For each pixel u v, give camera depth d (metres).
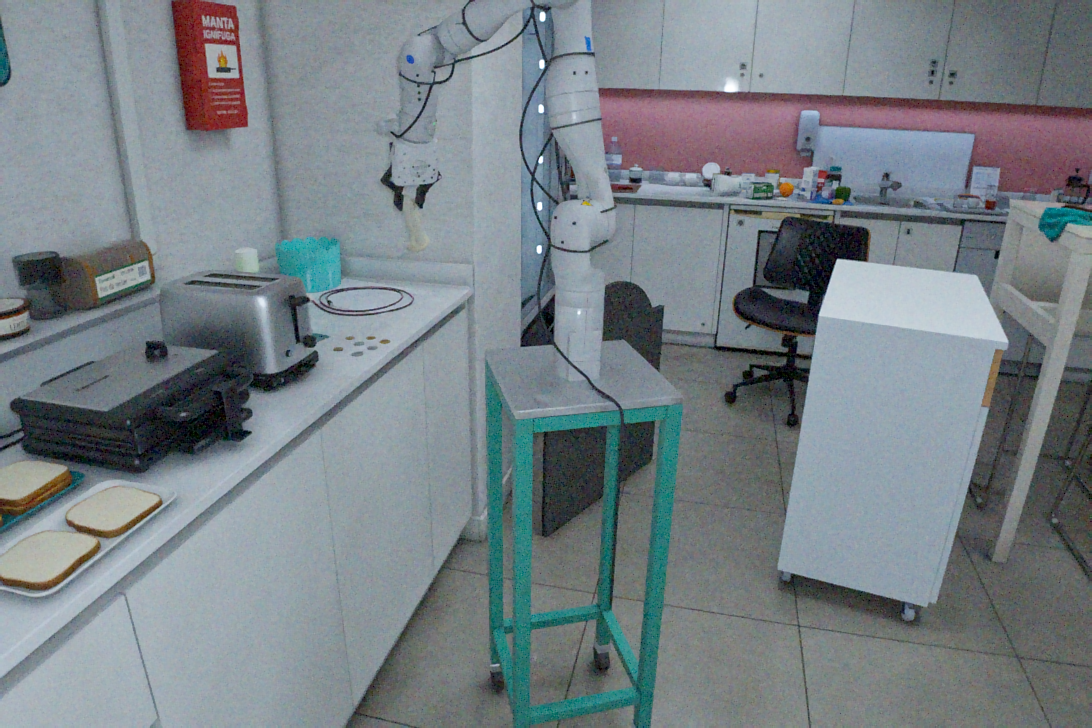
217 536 1.081
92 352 1.332
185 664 1.029
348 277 2.169
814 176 4.057
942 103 4.001
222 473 1.073
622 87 4.083
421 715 1.720
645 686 1.530
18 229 1.327
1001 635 1.988
